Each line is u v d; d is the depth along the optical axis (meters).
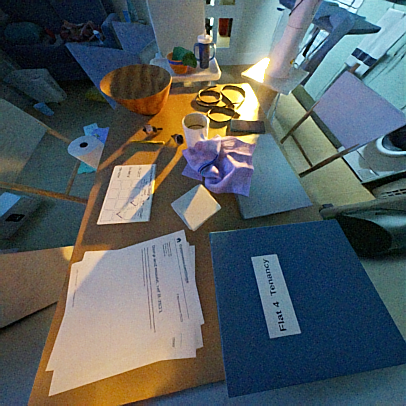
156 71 0.390
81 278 0.210
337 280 0.181
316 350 0.149
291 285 0.177
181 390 0.170
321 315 0.163
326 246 0.200
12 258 0.393
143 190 0.281
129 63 0.696
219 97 0.461
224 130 0.383
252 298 0.170
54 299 0.483
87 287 0.204
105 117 1.522
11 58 1.402
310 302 0.169
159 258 0.224
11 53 1.366
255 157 0.308
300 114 1.614
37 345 0.293
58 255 0.515
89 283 0.207
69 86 1.812
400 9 0.841
